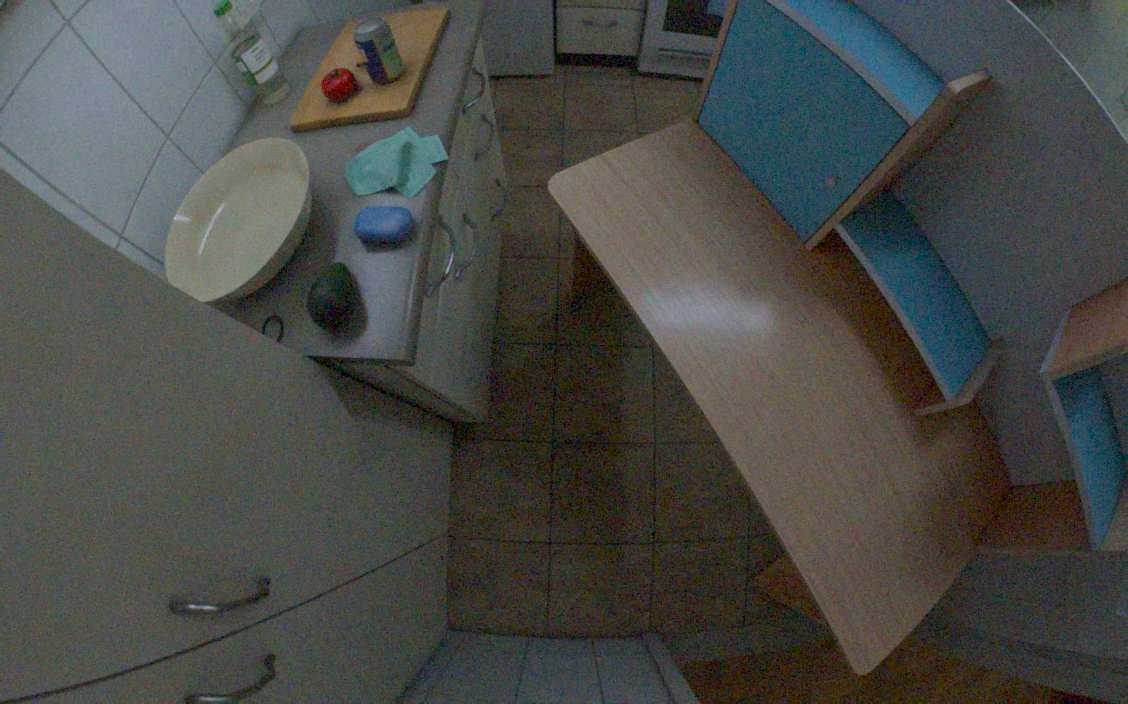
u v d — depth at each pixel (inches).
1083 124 9.62
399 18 28.65
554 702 29.61
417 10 28.95
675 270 29.83
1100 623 9.74
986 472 24.46
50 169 10.36
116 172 15.39
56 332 5.94
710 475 52.24
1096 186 10.45
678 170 32.60
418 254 22.41
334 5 35.22
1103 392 13.24
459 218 34.03
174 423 10.65
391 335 20.91
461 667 35.53
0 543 3.06
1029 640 17.09
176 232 19.78
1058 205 13.77
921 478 24.79
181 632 8.71
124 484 8.04
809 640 44.29
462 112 31.83
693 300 29.14
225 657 10.44
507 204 64.48
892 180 24.43
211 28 19.69
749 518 50.38
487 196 45.94
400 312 21.28
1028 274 18.01
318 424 20.78
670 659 37.53
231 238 22.62
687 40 63.06
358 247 22.50
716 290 29.38
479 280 43.39
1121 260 10.18
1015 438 22.78
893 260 25.23
